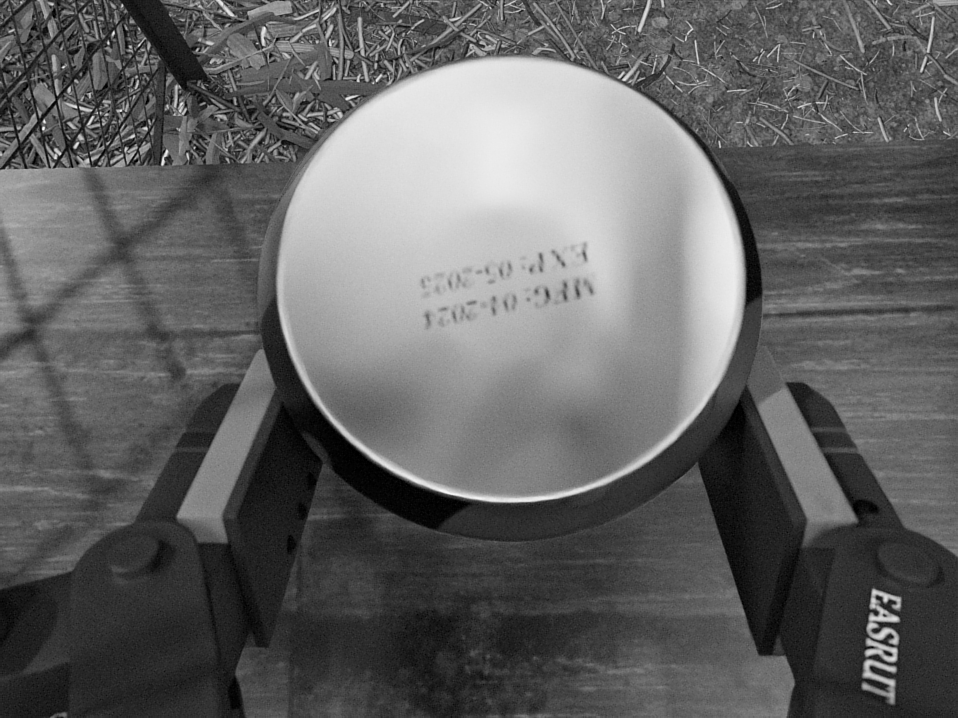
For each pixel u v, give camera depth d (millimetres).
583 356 101
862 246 216
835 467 96
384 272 104
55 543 205
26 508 207
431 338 103
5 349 216
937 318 211
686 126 107
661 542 201
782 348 211
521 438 97
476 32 1030
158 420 211
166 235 222
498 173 107
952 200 218
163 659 70
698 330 98
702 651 196
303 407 99
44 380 214
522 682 195
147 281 219
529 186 106
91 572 79
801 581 85
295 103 1012
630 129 103
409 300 104
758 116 996
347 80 1021
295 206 101
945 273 214
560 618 198
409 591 200
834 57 1010
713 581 199
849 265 215
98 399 213
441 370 101
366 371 99
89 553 81
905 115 991
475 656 197
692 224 101
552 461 95
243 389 107
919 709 64
